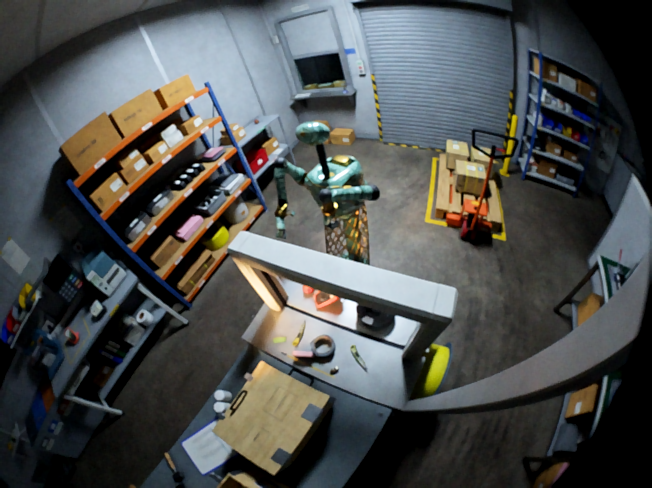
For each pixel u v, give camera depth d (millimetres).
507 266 1517
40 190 1292
